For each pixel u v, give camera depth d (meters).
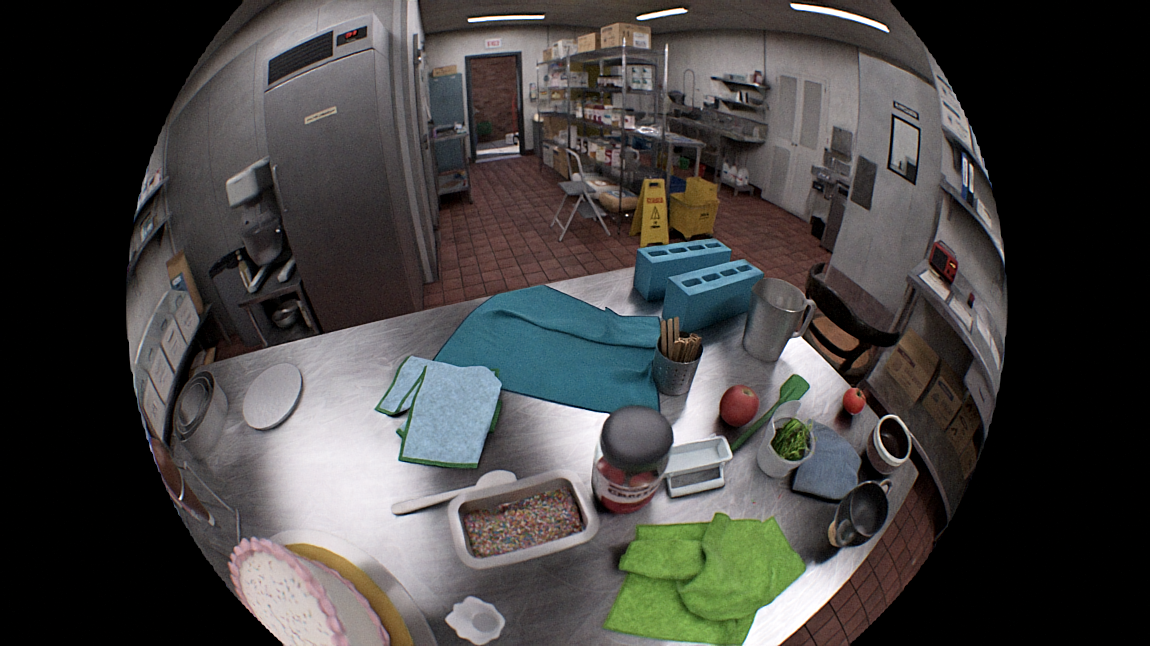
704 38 4.371
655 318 0.773
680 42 4.959
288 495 0.372
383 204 1.596
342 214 1.525
